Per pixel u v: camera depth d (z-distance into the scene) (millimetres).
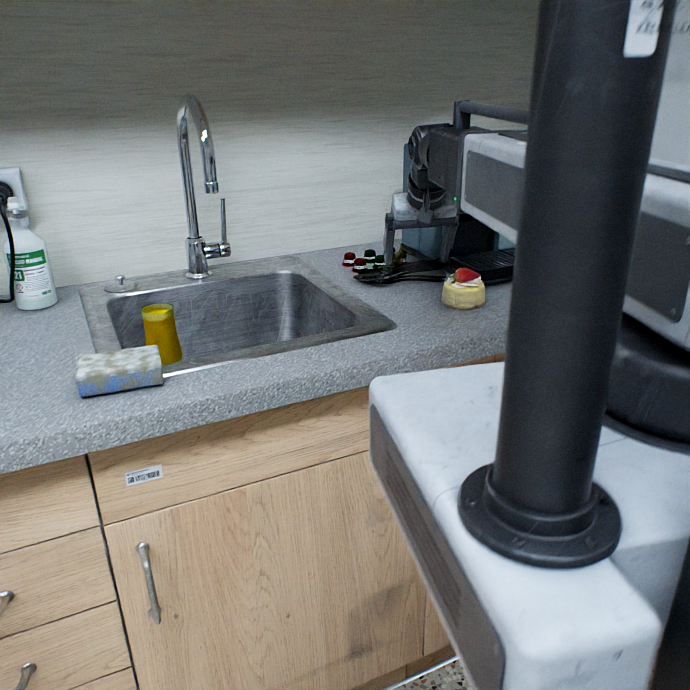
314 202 1468
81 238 1276
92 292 1232
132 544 918
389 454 469
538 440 312
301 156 1413
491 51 1523
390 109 1465
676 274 399
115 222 1293
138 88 1221
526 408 310
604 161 253
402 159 1526
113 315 1202
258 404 877
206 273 1305
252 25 1269
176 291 1259
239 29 1261
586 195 260
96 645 957
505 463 332
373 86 1426
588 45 239
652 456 407
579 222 265
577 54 242
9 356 969
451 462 405
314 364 927
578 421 304
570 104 250
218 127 1313
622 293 285
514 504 334
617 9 231
